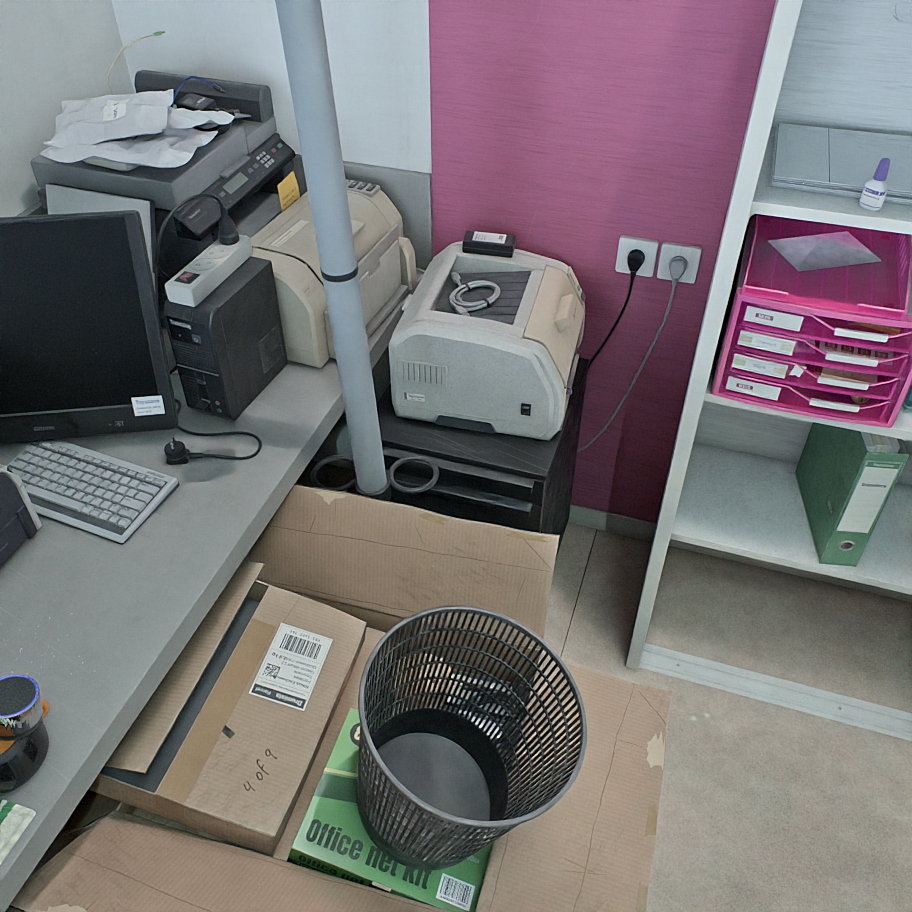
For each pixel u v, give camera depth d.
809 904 1.712
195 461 1.572
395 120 1.872
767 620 2.219
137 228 1.439
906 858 1.779
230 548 1.416
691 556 2.379
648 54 1.621
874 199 1.355
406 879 1.346
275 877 1.312
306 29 1.085
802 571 2.311
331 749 1.527
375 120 1.887
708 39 1.573
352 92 1.863
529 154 1.817
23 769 1.097
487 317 1.760
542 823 1.414
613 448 2.252
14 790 1.112
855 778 1.905
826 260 1.559
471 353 1.691
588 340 2.064
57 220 1.420
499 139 1.817
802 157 1.473
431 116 1.832
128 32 1.942
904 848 1.794
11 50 1.681
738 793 1.879
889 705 2.038
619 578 2.322
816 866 1.766
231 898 1.249
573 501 2.420
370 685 1.270
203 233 1.690
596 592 2.286
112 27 1.926
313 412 1.675
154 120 1.616
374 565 1.667
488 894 1.325
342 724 1.563
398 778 1.445
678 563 2.360
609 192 1.814
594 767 1.494
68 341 1.500
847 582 2.286
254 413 1.673
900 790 1.885
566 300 1.804
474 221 1.958
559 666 1.296
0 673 1.241
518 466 1.766
